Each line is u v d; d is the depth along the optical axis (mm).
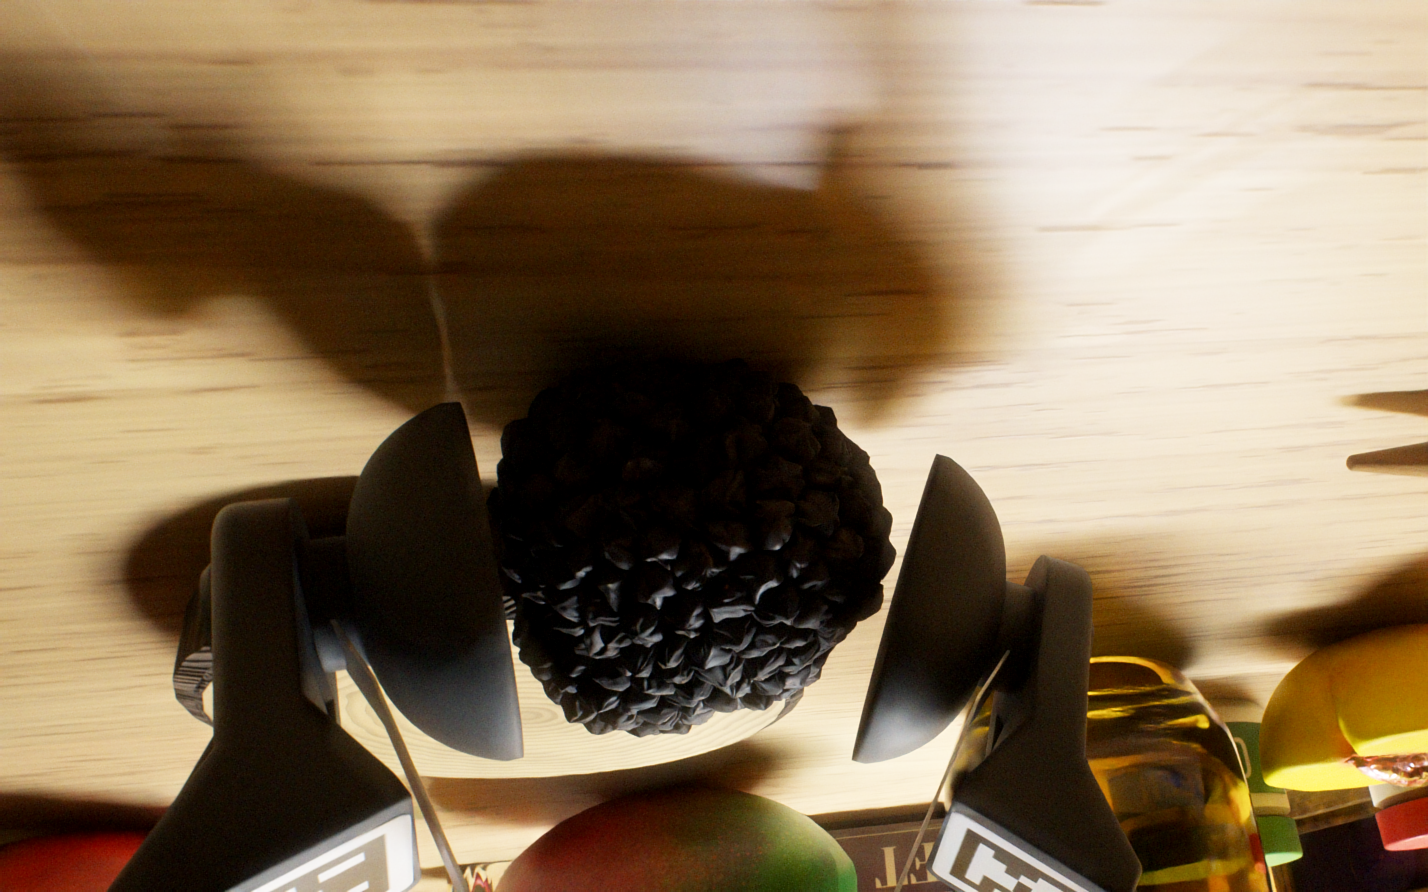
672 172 92
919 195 98
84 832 259
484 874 394
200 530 139
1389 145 100
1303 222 109
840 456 111
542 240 97
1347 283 120
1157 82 90
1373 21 87
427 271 99
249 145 83
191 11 73
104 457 120
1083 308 118
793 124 89
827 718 267
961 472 117
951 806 96
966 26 82
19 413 111
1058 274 112
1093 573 196
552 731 193
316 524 141
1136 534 181
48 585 147
